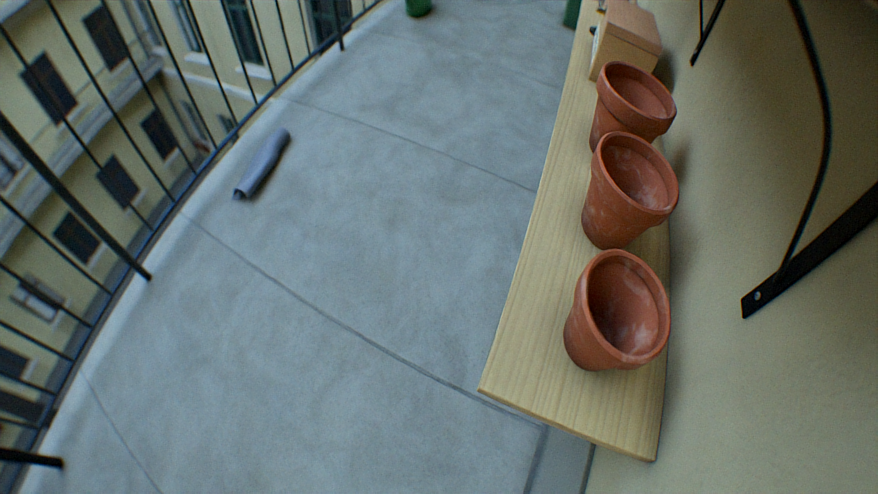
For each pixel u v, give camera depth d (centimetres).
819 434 11.6
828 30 15.6
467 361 78.7
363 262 90.8
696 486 21.7
